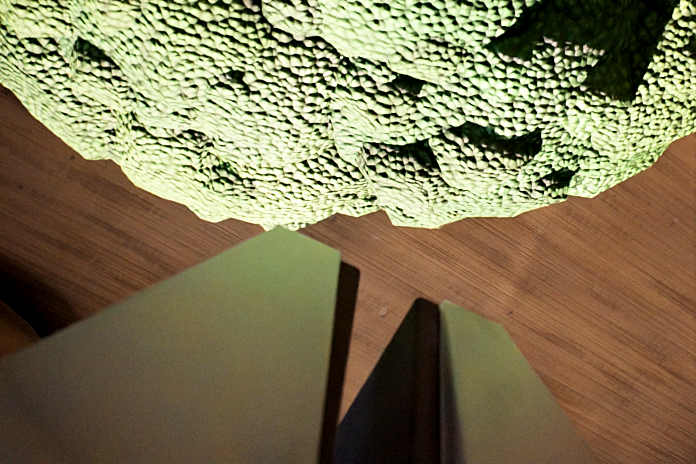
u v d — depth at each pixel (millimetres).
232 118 107
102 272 222
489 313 243
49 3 104
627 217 238
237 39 99
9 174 209
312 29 99
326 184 120
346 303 59
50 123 127
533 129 107
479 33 97
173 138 115
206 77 104
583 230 238
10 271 218
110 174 212
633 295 248
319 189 120
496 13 96
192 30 98
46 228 215
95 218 216
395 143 110
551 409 58
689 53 111
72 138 126
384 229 229
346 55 104
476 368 58
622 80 108
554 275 242
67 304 224
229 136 111
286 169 118
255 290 53
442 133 107
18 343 209
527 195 120
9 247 216
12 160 208
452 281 238
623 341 254
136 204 216
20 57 116
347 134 112
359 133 111
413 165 109
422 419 53
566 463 52
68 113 122
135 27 100
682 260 246
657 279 247
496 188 117
